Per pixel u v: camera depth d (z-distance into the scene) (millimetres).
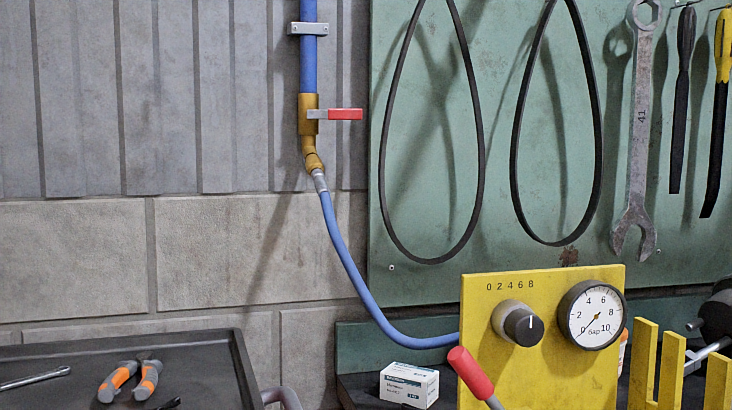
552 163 1207
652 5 1170
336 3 1111
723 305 1151
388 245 1145
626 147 1245
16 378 933
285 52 1092
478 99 1090
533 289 818
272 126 1106
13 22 987
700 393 1115
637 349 865
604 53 1204
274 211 1127
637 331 863
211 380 933
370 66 1098
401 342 971
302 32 1048
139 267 1079
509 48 1153
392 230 1083
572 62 1189
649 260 1295
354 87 1132
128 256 1072
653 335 840
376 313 968
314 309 1172
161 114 1062
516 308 786
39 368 968
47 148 1017
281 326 1159
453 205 1167
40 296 1045
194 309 1116
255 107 1100
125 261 1072
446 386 1132
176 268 1097
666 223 1294
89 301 1066
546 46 1171
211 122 1077
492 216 1190
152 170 1063
